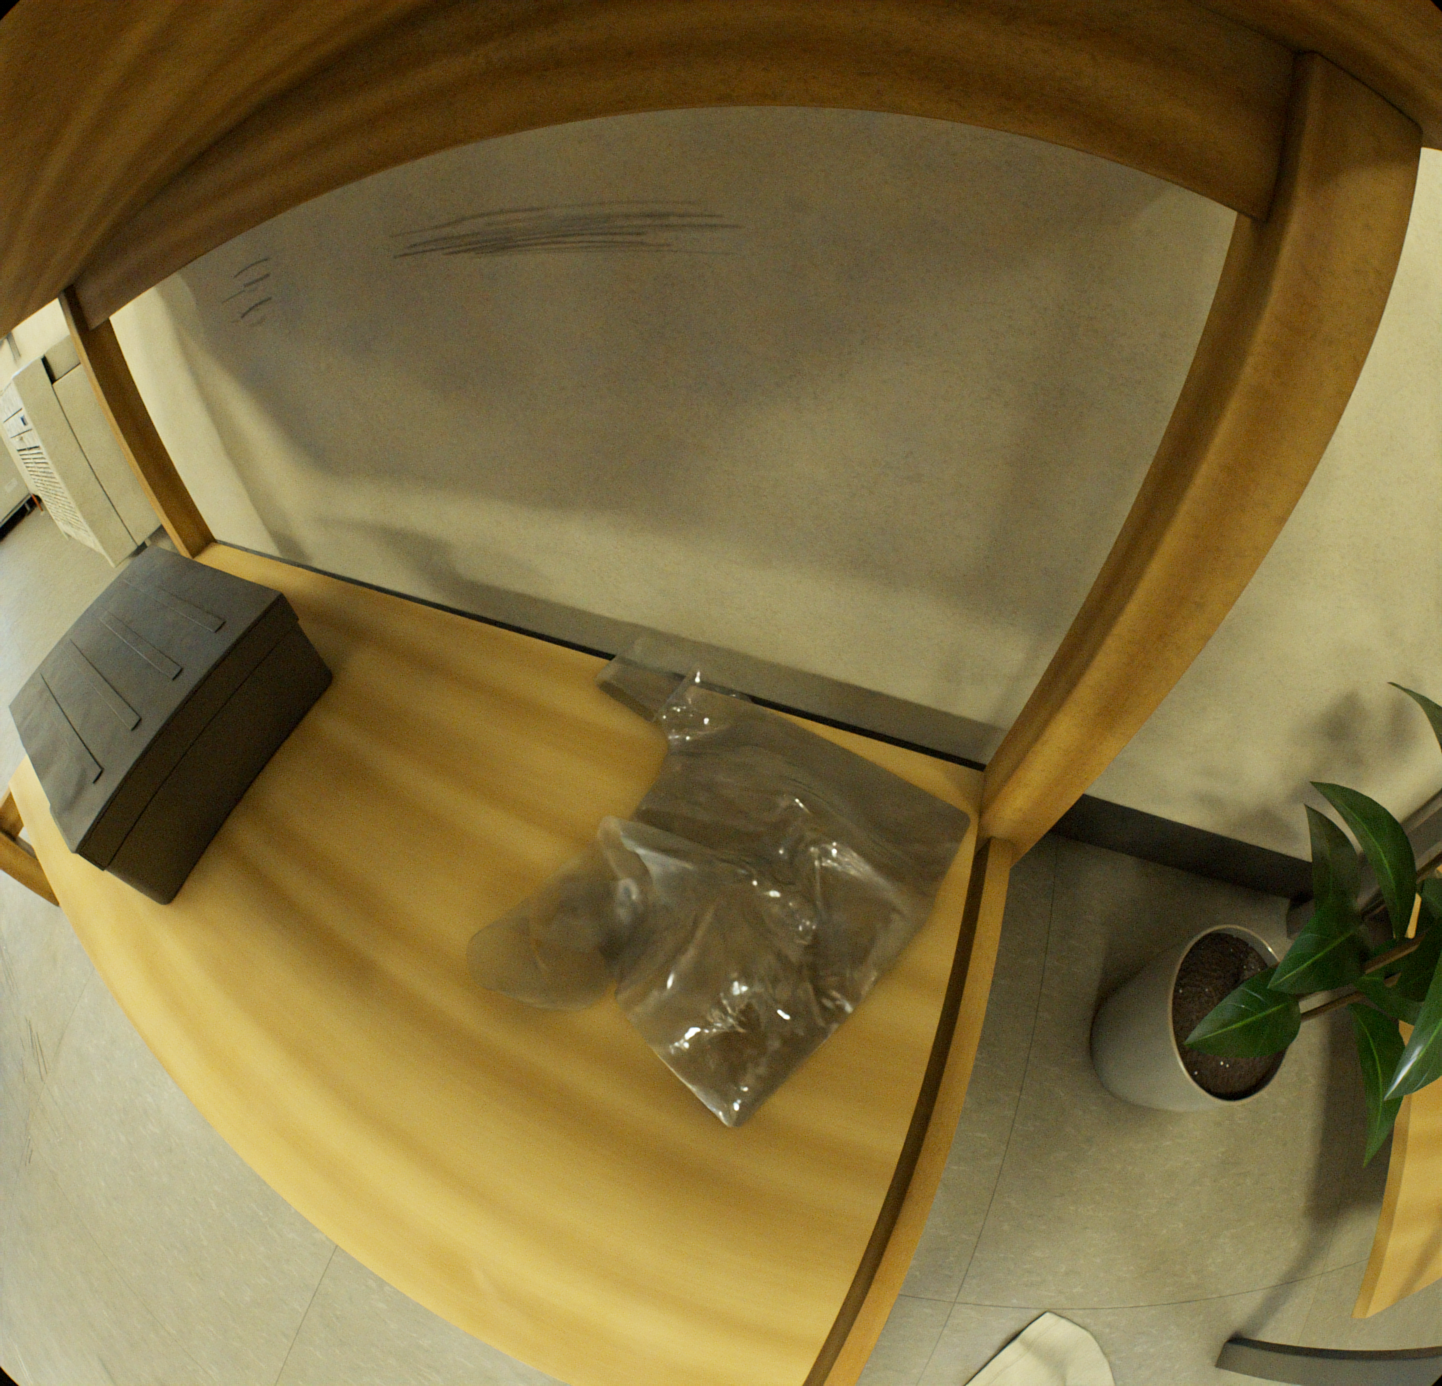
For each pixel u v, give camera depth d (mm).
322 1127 290
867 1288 253
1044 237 250
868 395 380
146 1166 334
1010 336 308
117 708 370
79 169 85
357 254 397
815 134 250
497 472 569
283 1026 335
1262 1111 401
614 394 453
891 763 496
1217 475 194
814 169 269
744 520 510
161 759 364
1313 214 91
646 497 529
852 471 433
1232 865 578
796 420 417
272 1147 270
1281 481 178
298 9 76
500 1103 321
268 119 185
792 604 565
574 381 455
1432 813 356
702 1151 307
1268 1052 243
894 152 244
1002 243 264
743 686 692
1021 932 599
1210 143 104
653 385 435
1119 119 117
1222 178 113
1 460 1402
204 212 249
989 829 464
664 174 296
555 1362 200
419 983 372
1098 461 343
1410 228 97
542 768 495
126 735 353
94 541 876
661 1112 324
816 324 353
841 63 142
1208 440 187
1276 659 373
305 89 170
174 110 102
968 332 318
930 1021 359
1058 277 265
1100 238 234
